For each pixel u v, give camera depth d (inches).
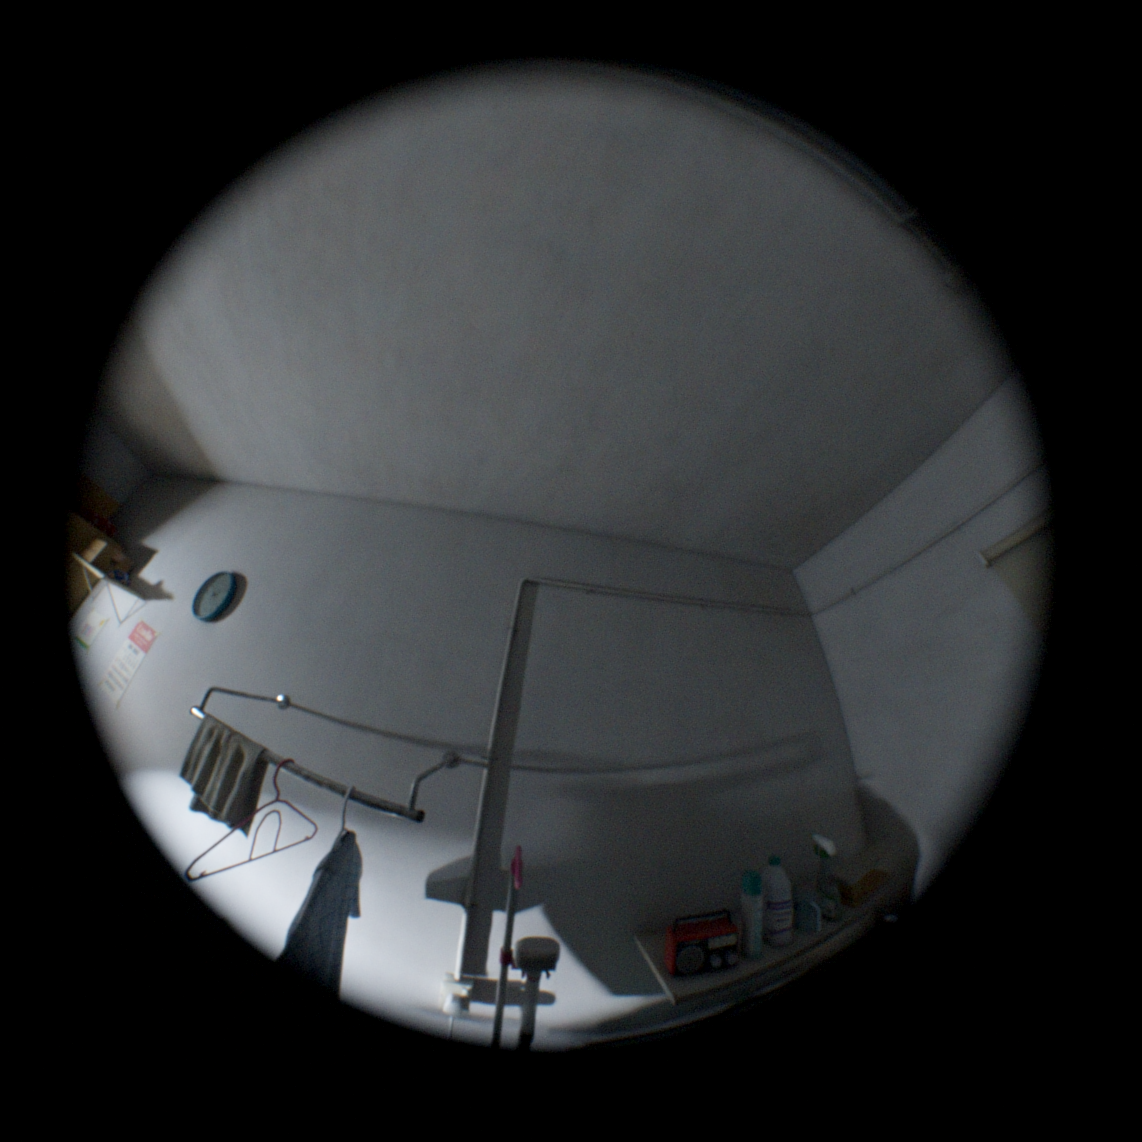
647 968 11.72
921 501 24.71
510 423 33.23
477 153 9.64
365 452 37.81
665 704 32.95
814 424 25.99
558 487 42.13
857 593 36.02
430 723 27.33
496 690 31.39
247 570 32.66
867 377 18.89
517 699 31.13
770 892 12.86
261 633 27.68
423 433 34.88
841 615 38.78
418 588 38.10
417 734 26.19
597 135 8.52
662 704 32.92
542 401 30.35
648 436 32.82
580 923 15.34
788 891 12.23
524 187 12.18
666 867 19.70
